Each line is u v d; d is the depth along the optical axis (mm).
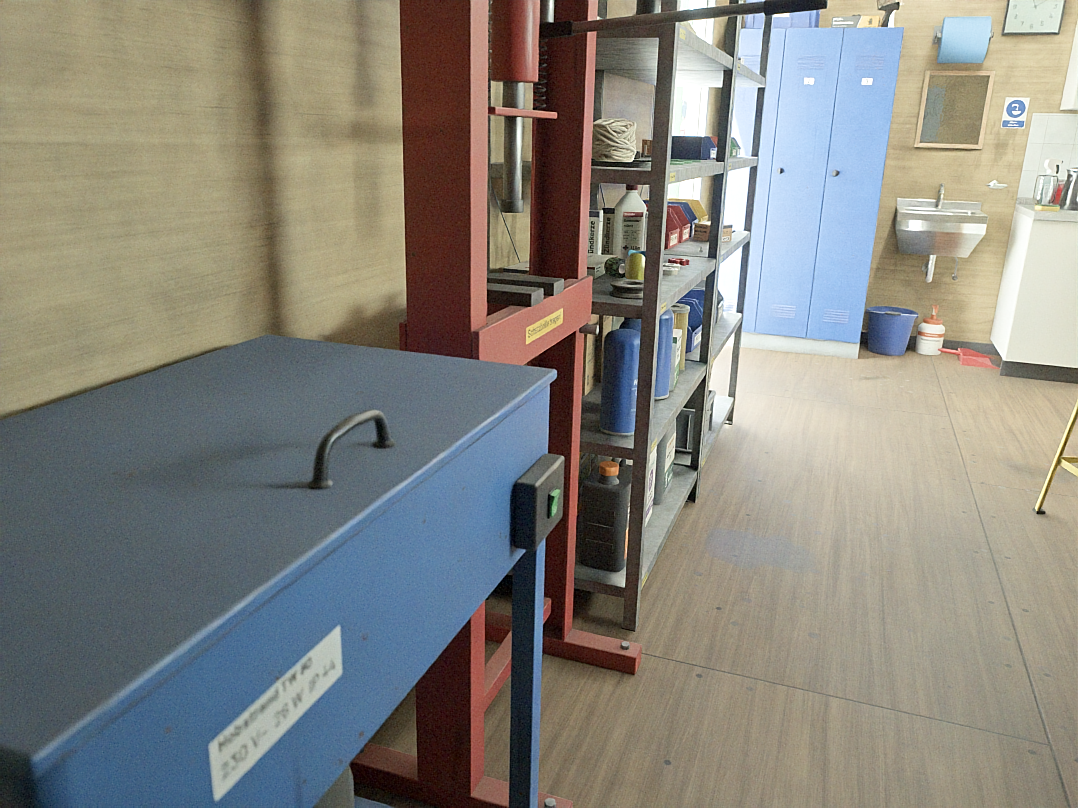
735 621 2249
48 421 871
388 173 1638
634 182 1874
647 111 3494
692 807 1621
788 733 1831
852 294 4876
